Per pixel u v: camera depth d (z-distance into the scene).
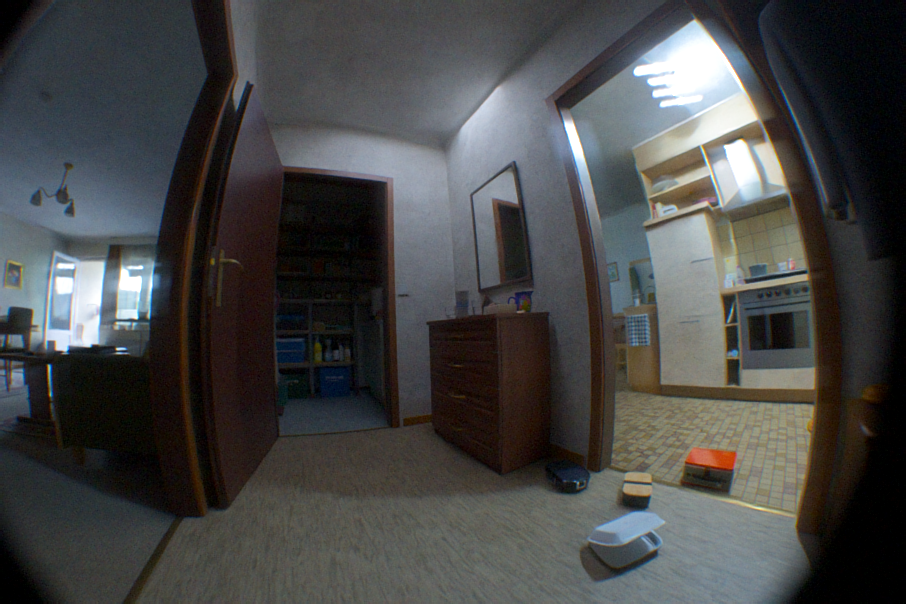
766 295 1.137
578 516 0.774
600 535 0.569
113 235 3.576
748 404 1.165
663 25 0.655
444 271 2.425
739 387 1.277
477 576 0.580
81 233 3.146
